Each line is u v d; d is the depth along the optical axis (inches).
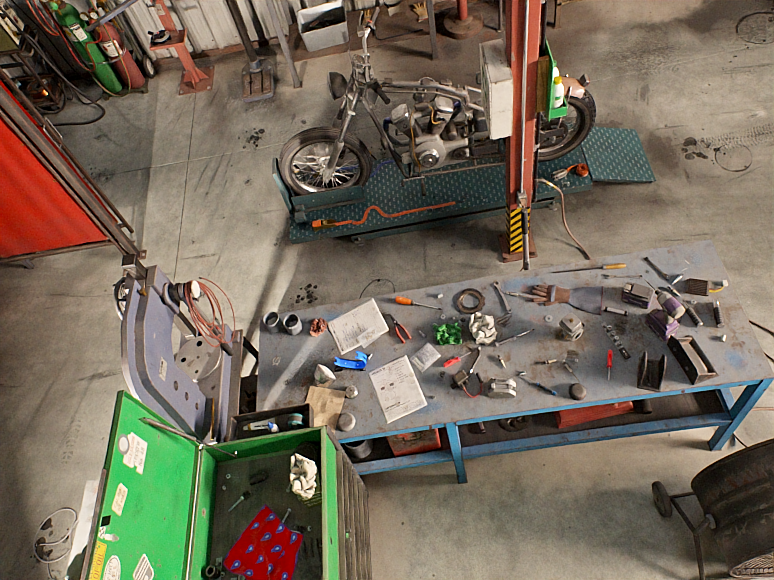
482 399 117.42
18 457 166.73
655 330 118.16
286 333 131.64
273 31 238.57
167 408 107.66
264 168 208.02
